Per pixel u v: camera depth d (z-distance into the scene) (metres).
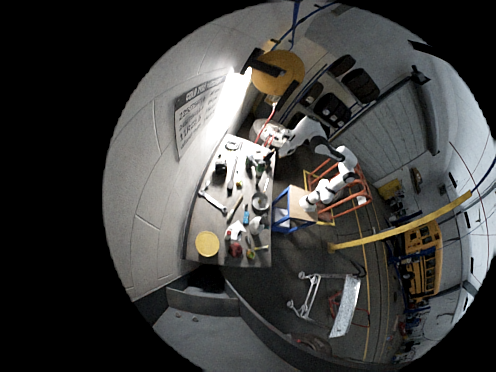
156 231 0.203
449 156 3.872
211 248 0.502
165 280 0.189
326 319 1.510
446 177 5.694
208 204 0.662
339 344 1.220
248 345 0.118
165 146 0.191
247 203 0.838
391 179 6.427
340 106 2.215
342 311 0.861
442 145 3.366
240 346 0.104
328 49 1.294
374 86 1.592
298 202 1.326
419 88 1.280
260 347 0.121
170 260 0.288
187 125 0.275
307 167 3.145
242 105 1.223
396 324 2.611
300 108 2.853
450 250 4.120
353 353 1.091
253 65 0.399
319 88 1.838
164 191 0.256
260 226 0.674
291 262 1.759
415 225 1.184
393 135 3.468
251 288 1.222
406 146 3.855
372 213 4.836
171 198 0.324
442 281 3.546
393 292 3.607
